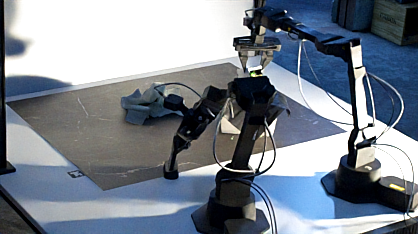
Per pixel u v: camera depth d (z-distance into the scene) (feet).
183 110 9.604
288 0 24.809
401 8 22.102
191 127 9.620
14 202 9.409
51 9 11.393
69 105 11.383
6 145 10.381
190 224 9.175
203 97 9.176
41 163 10.069
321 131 11.185
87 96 11.645
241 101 8.390
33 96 11.554
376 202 9.761
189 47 12.670
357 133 9.741
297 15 23.794
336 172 10.020
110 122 11.042
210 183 9.917
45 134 10.666
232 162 8.898
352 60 9.624
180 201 9.550
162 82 12.172
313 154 10.654
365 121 9.824
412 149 10.924
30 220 9.155
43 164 10.053
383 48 22.100
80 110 11.278
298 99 11.976
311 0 24.931
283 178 10.113
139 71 12.384
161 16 12.259
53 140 10.548
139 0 11.998
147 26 12.200
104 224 9.077
